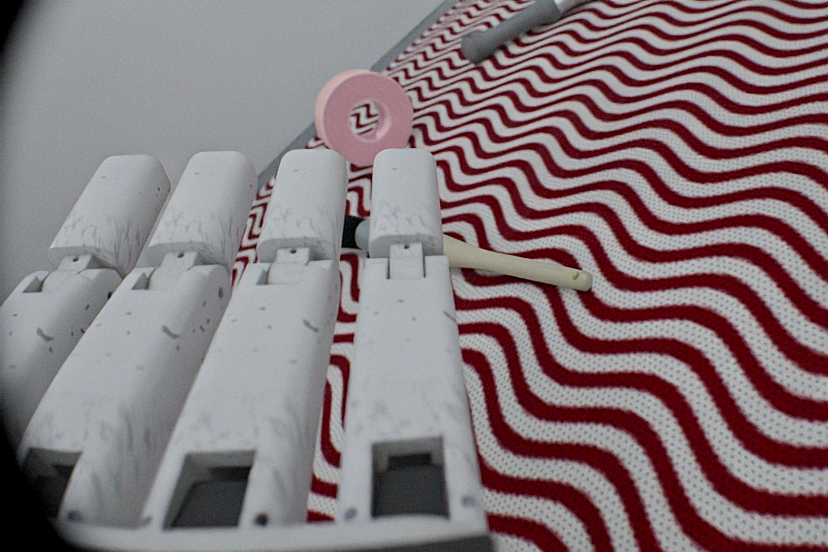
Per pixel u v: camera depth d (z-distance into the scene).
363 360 0.060
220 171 0.091
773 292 0.147
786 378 0.129
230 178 0.091
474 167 0.291
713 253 0.167
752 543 0.108
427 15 0.598
